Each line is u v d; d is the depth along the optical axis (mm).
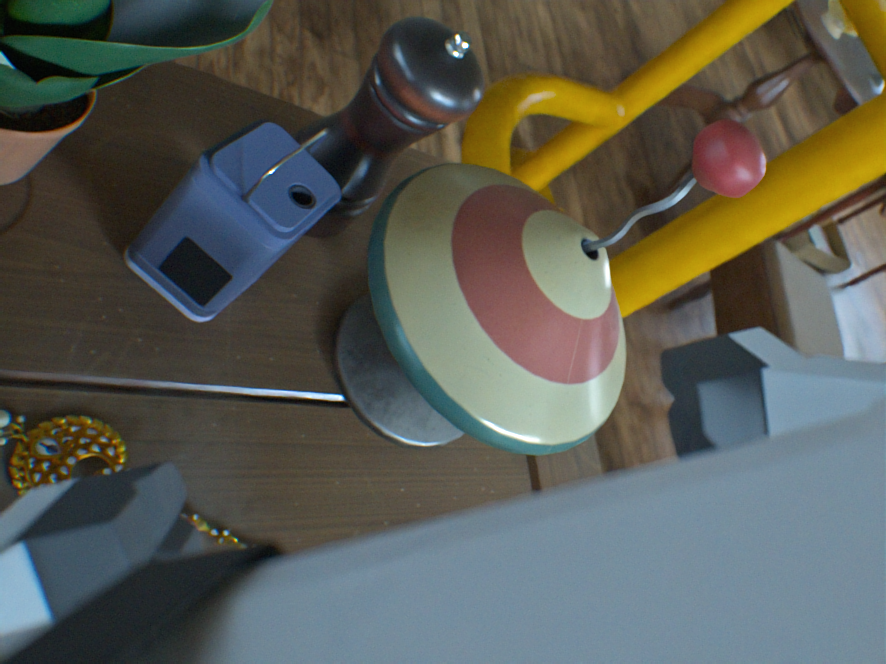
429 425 411
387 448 396
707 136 298
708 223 917
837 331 1975
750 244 922
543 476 469
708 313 2317
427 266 326
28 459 280
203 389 342
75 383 307
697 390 89
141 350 329
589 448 511
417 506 393
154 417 320
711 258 937
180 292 342
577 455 500
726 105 2427
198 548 95
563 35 2454
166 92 396
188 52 265
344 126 380
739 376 89
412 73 340
